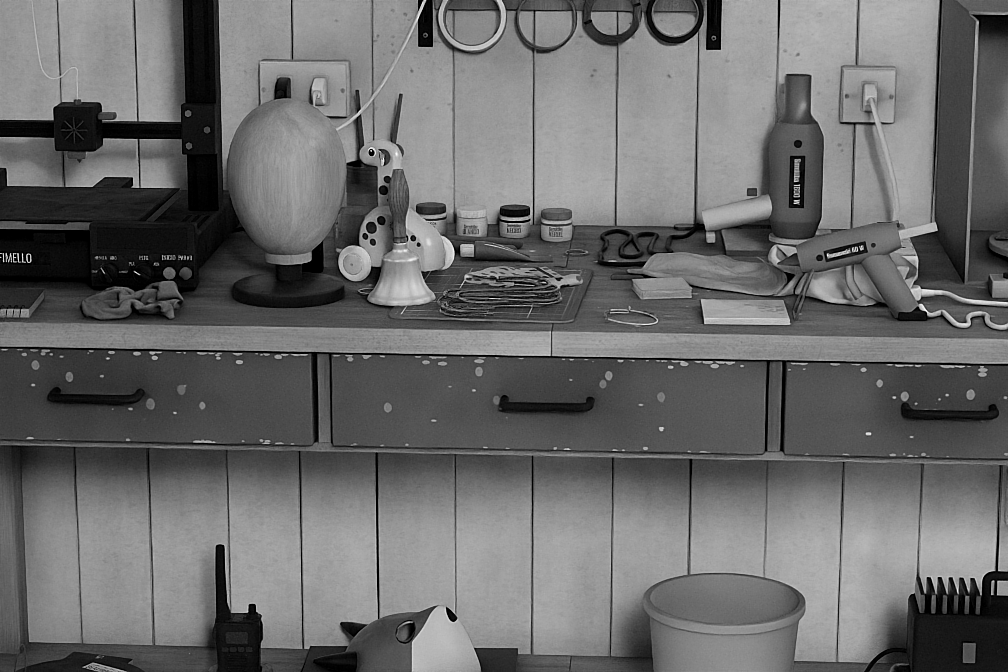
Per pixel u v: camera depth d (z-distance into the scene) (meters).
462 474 3.701
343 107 3.552
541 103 3.569
